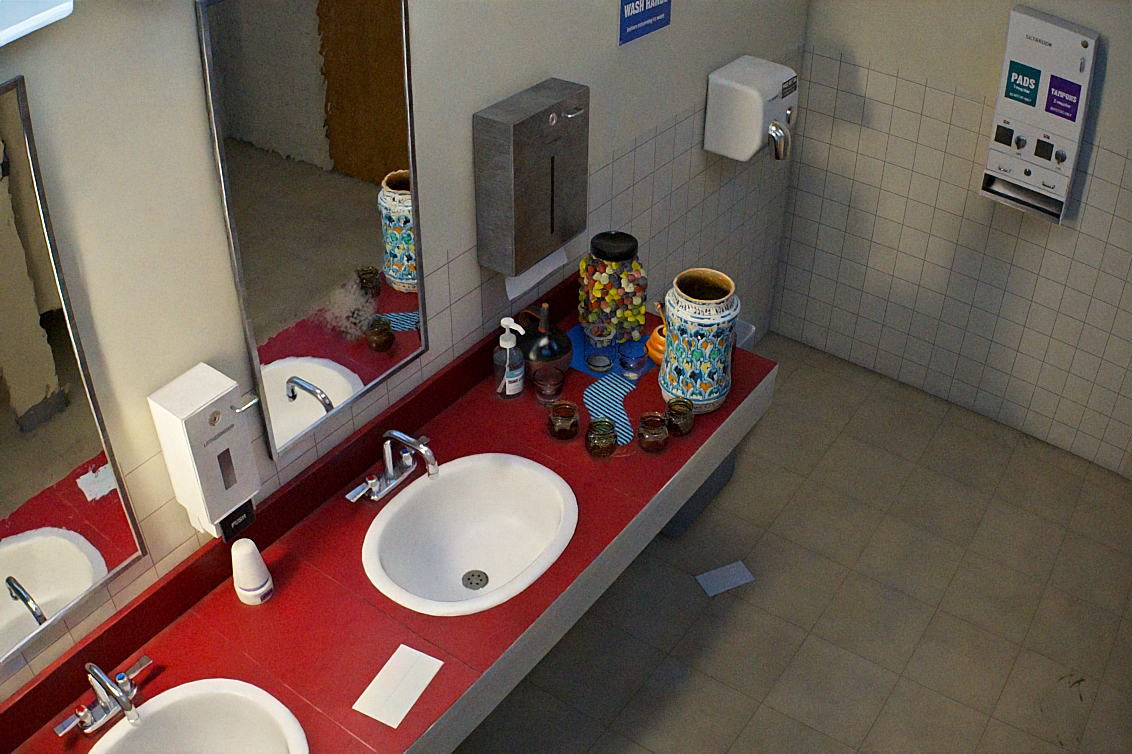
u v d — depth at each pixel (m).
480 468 2.212
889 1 3.151
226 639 1.805
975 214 3.351
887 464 3.493
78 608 1.635
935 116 3.265
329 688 1.728
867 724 2.625
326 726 1.662
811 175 3.687
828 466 3.486
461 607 1.879
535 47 2.174
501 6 2.024
